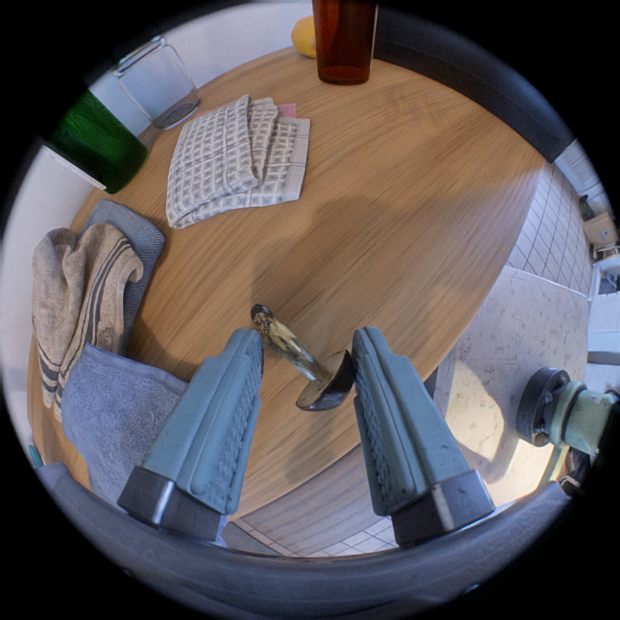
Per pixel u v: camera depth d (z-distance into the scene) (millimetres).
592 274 797
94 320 101
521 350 250
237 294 115
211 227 122
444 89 121
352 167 117
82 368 78
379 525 858
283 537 894
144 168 140
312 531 887
